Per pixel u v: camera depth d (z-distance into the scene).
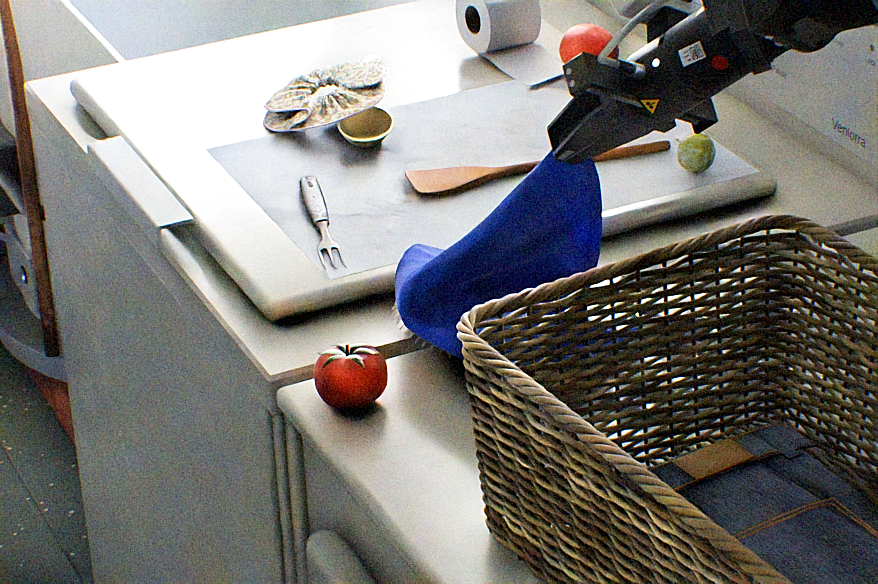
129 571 2.423
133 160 2.082
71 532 3.226
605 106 1.638
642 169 2.034
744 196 2.005
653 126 1.670
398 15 2.388
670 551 1.338
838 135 2.066
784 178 2.063
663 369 1.623
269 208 1.992
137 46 3.030
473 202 1.987
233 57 2.303
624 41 2.365
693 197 1.985
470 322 1.506
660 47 1.618
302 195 1.999
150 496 2.249
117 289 2.169
